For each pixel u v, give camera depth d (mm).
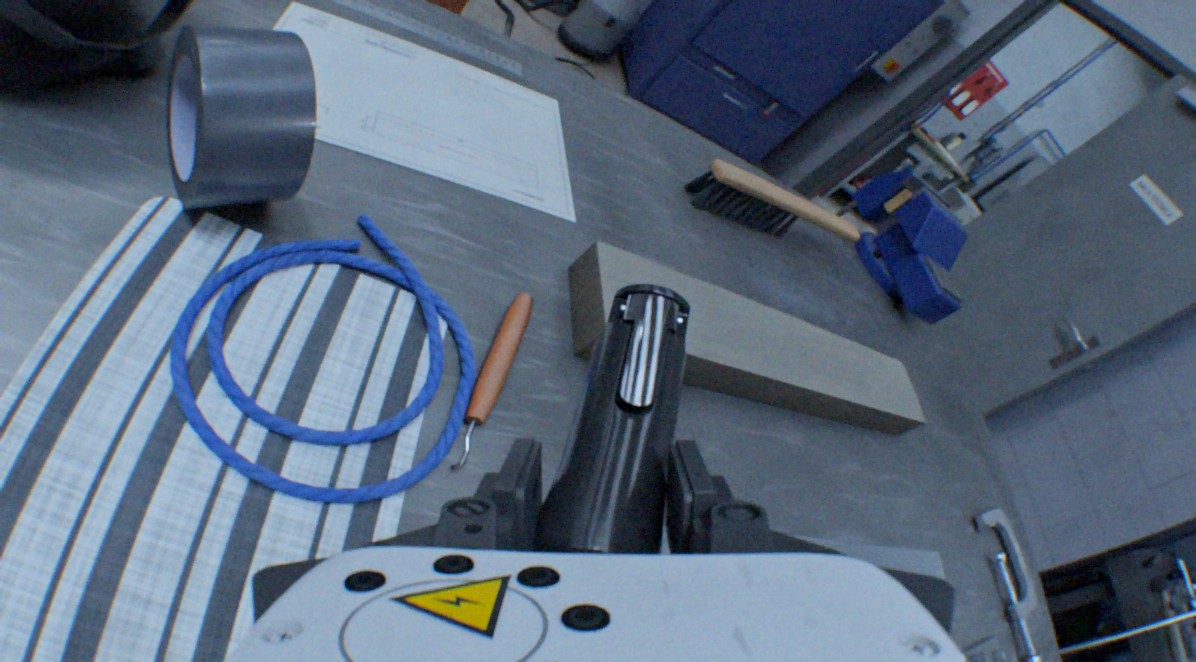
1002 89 3543
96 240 257
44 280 229
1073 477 1556
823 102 2907
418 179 426
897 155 4162
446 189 437
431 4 610
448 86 521
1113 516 1387
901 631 64
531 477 143
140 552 195
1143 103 1579
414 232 393
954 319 2064
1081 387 1637
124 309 248
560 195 512
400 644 63
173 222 290
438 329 345
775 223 706
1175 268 1317
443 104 499
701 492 126
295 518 244
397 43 520
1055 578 2526
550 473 341
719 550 103
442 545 105
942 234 823
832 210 3950
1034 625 573
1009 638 521
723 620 69
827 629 65
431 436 313
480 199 452
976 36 2413
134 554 193
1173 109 1453
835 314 698
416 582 79
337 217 363
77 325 229
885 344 742
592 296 412
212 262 292
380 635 64
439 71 529
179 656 180
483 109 529
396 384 318
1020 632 525
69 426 204
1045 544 1549
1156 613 1269
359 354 315
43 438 194
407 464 293
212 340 261
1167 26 1527
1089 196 1704
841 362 546
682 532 129
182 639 185
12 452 182
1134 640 1250
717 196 640
